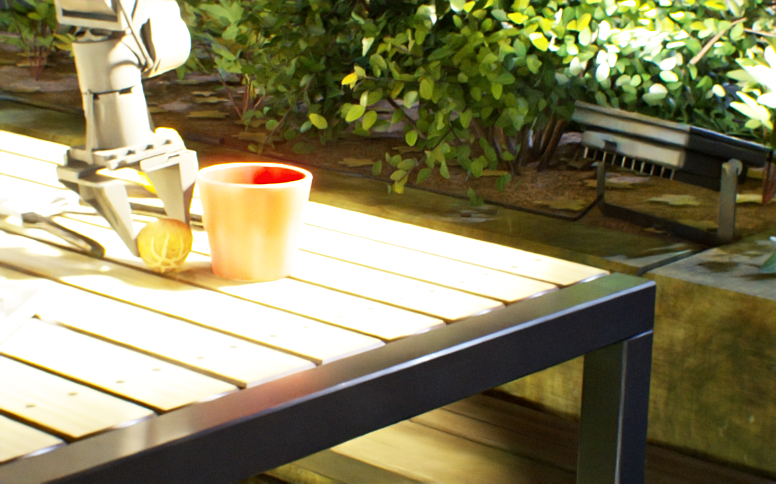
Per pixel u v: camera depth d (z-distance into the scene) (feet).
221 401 4.389
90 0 5.364
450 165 8.954
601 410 5.647
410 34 8.334
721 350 6.868
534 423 7.389
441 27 8.517
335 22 8.375
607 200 8.336
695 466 6.779
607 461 5.664
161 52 5.612
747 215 8.080
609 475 5.668
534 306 5.291
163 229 5.464
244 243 5.419
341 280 5.524
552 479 6.614
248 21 8.676
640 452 5.725
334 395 4.517
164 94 10.886
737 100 10.445
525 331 5.112
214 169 5.612
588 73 8.348
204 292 5.345
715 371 6.902
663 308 6.909
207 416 4.281
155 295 5.299
